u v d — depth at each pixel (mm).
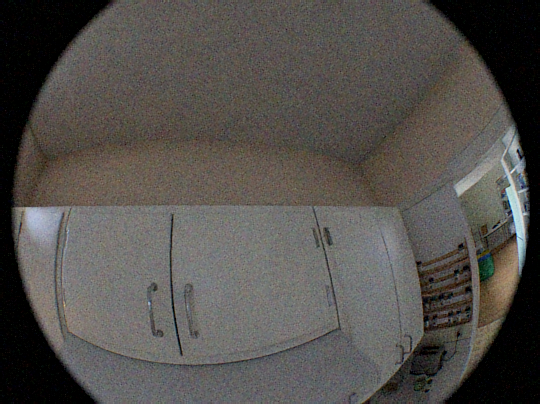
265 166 901
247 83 599
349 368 186
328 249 412
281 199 829
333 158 1203
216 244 313
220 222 338
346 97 705
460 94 268
